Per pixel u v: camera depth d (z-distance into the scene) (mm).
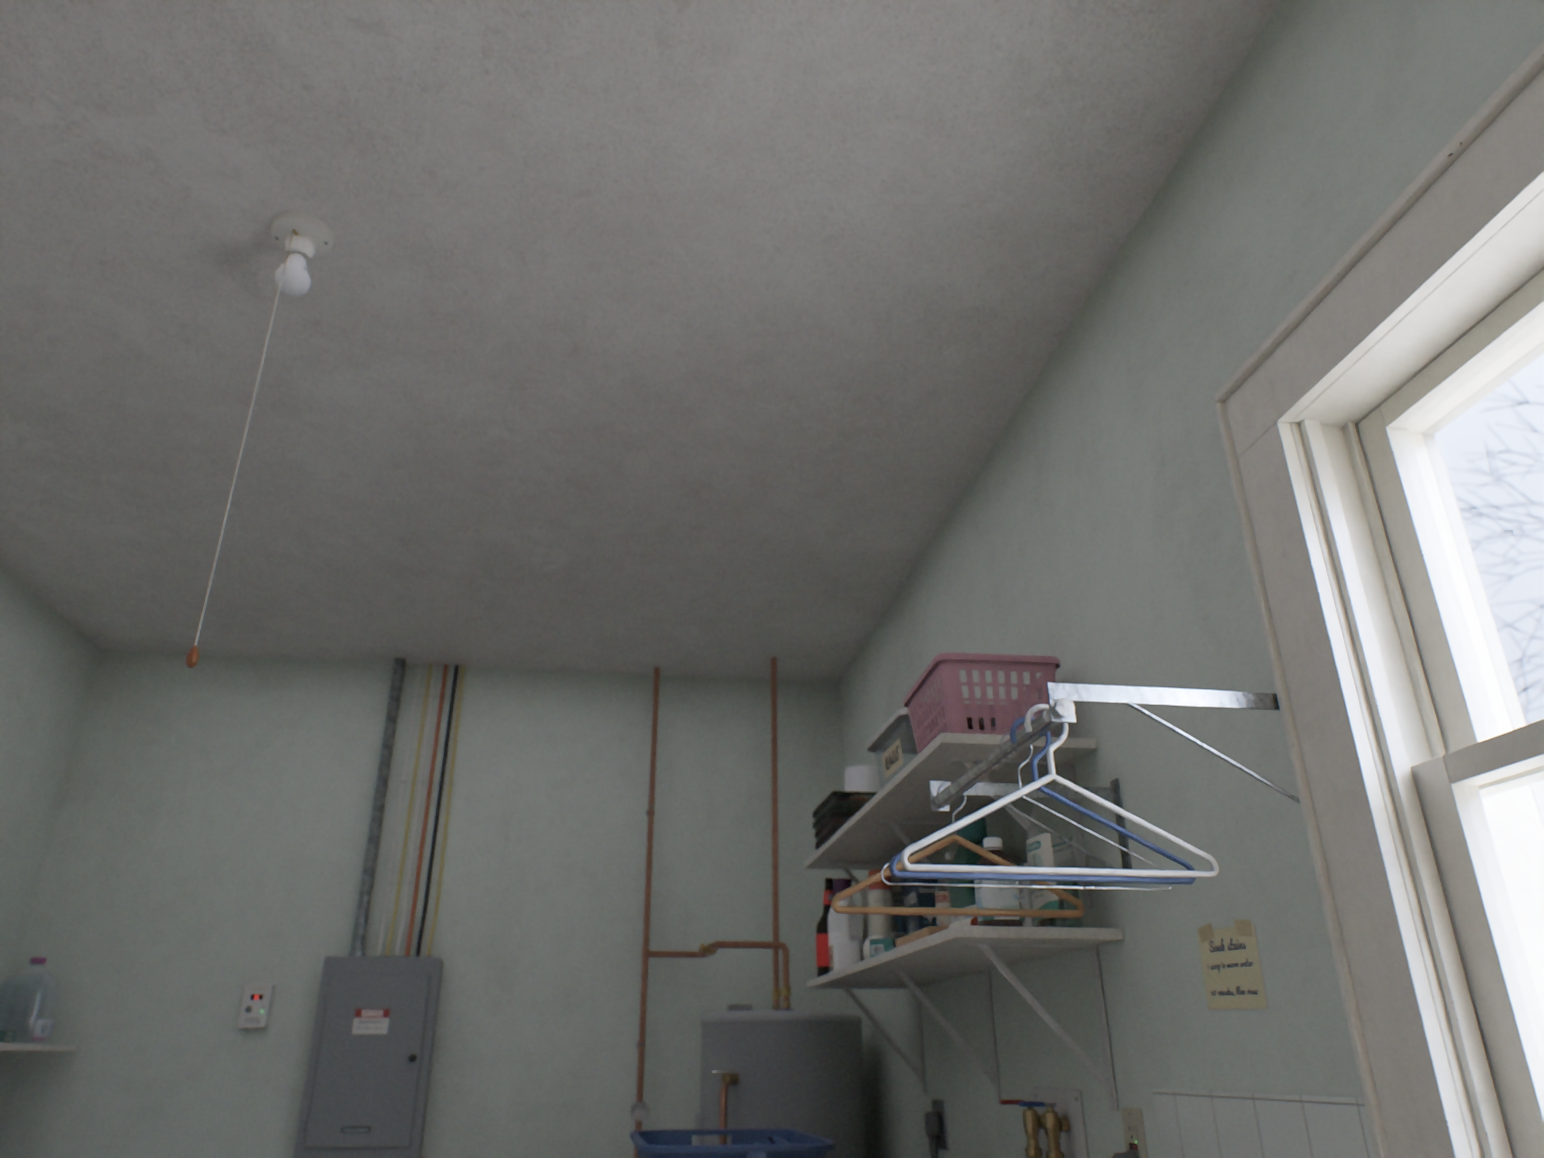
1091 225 1924
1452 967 1140
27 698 3417
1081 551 2074
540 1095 3501
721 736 4096
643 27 1554
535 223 1917
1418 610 1309
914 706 2230
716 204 1875
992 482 2603
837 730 4174
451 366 2311
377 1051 3390
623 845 3873
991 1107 2377
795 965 3786
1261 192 1537
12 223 1915
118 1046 3387
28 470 2715
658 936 3760
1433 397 1322
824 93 1661
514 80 1638
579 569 3267
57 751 3620
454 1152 3399
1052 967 2098
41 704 3503
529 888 3764
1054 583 2195
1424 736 1267
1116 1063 1818
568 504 2885
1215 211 1658
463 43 1578
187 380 2357
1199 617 1638
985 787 1837
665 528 3016
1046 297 2106
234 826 3709
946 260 2008
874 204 1876
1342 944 1250
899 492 2827
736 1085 3103
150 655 3912
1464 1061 1105
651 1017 3647
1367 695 1279
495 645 3863
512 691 4051
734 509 2913
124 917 3542
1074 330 2167
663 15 1536
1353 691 1279
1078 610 2072
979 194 1855
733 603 3512
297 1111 3384
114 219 1906
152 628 3706
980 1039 2469
